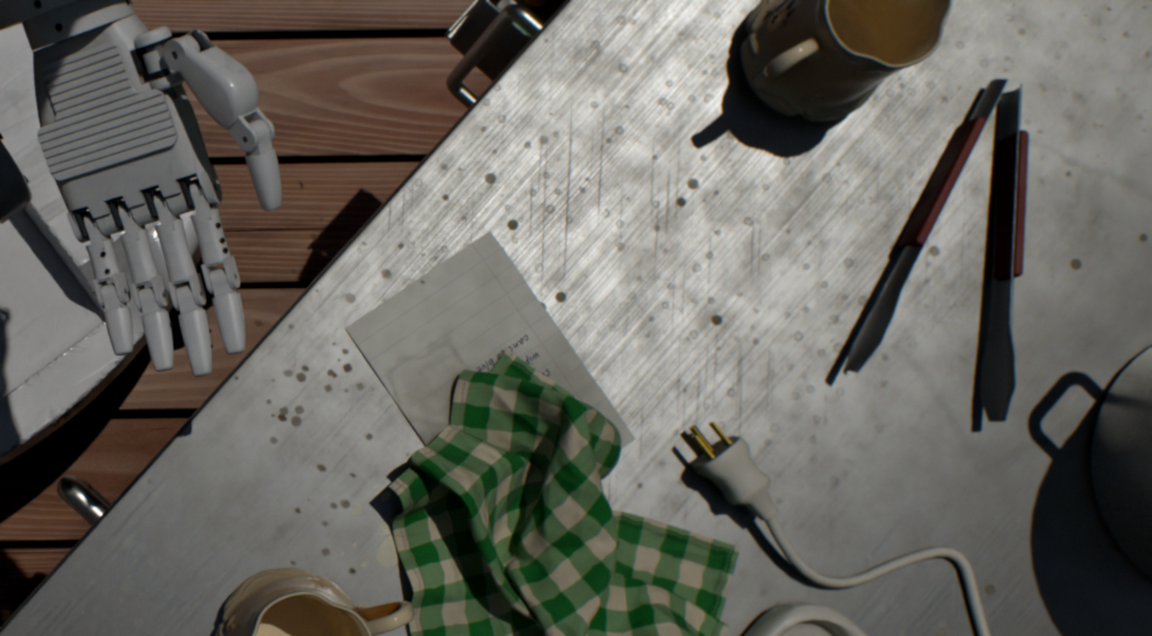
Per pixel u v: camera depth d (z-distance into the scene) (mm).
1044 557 806
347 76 1744
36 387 1390
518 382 783
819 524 807
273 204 639
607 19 828
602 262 818
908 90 826
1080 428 812
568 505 764
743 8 829
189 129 665
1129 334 816
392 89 1743
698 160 822
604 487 809
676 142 823
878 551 806
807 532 807
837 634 785
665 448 810
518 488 802
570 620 757
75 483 963
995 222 816
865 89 777
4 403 1389
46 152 685
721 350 814
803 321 816
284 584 760
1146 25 829
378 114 1740
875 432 811
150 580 804
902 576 805
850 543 807
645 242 819
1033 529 807
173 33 1750
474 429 803
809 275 818
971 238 820
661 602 783
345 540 806
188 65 632
